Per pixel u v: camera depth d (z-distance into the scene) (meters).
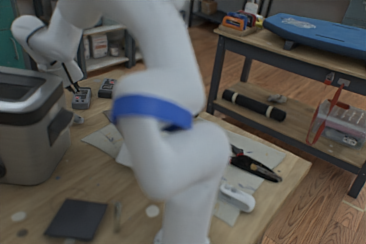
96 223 0.723
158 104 0.465
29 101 0.742
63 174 0.857
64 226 0.710
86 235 0.696
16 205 0.763
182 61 0.510
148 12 0.495
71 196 0.798
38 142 0.759
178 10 0.616
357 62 2.045
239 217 0.803
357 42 2.011
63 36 0.811
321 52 2.147
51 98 0.784
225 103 2.619
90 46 3.284
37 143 0.758
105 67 3.481
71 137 0.991
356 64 2.013
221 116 2.913
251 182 0.913
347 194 2.236
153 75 0.483
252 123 2.484
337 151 2.225
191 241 0.624
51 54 0.818
